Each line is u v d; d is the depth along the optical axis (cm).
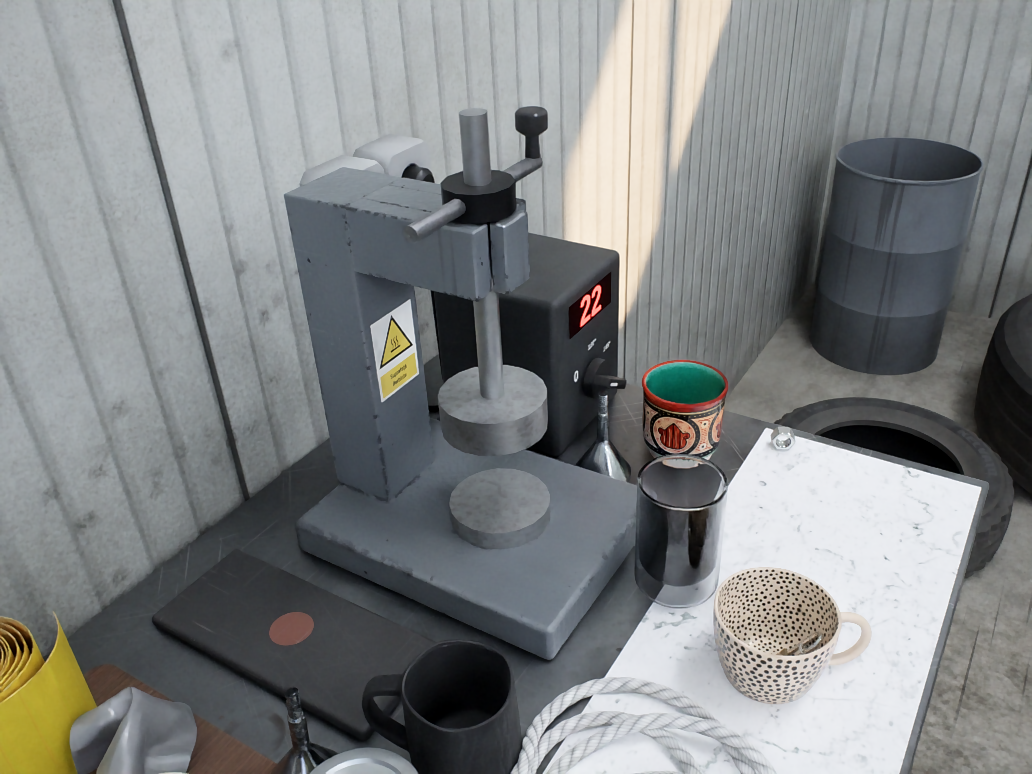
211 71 84.6
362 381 85.3
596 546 85.8
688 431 97.8
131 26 76.6
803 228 300.8
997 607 197.8
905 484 97.7
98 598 88.8
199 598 85.8
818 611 76.1
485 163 70.2
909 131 291.1
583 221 159.3
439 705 73.0
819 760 70.1
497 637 81.6
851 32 286.0
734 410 266.1
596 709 75.0
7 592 80.0
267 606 84.6
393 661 78.4
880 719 73.0
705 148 202.4
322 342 85.6
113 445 85.8
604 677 77.8
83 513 84.8
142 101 79.3
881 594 84.4
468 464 97.5
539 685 77.3
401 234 73.4
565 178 149.6
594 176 158.5
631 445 105.9
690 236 208.5
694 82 187.1
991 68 270.6
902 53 281.3
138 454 88.6
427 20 109.4
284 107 93.4
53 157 73.6
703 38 185.3
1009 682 181.1
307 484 102.2
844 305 274.2
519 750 69.4
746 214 241.7
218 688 78.5
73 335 79.2
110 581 89.6
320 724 74.9
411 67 109.1
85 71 74.1
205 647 81.0
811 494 97.0
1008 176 282.2
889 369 277.6
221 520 97.6
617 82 157.0
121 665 81.1
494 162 130.0
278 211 96.4
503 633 80.7
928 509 94.2
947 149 271.6
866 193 254.8
